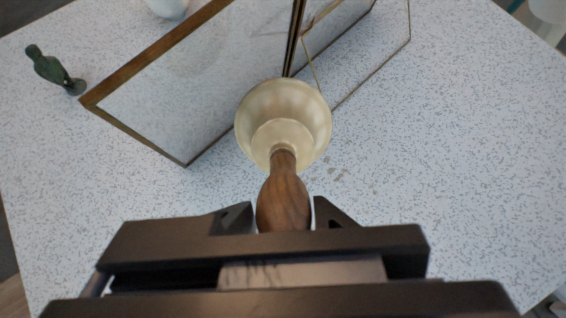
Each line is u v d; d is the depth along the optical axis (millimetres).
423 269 77
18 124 401
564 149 320
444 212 309
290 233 81
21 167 377
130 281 88
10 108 412
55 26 461
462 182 318
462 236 299
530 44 370
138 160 364
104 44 438
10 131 398
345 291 65
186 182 348
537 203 303
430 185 320
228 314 64
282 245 78
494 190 312
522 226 297
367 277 70
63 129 391
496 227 299
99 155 372
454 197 313
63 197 356
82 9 469
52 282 322
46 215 350
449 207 310
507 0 1302
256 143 205
